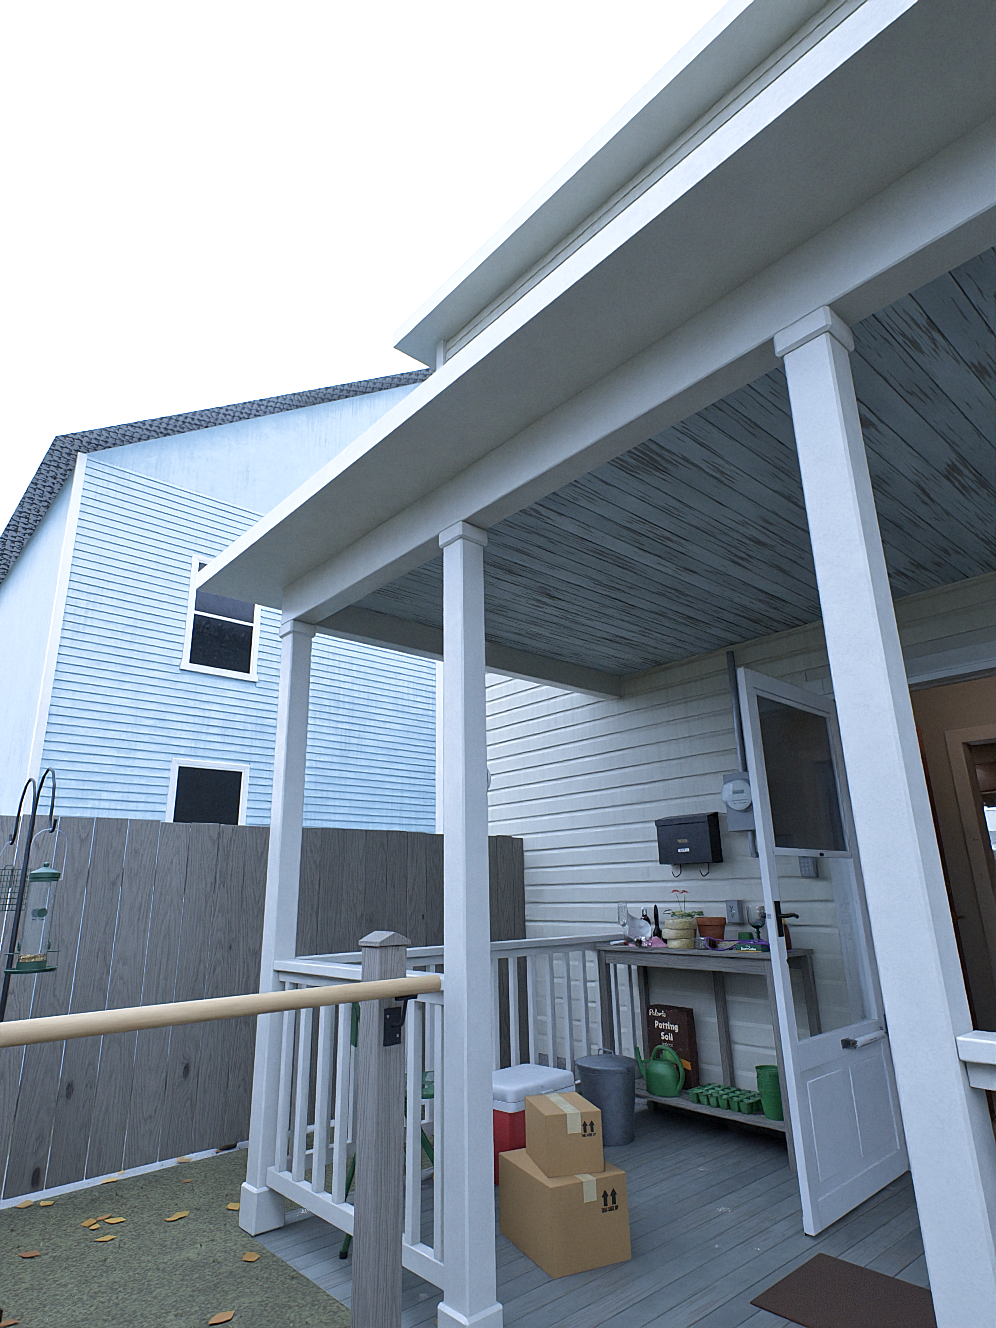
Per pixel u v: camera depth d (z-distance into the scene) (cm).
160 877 361.3
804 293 163.6
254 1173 273.8
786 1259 242.5
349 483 257.7
